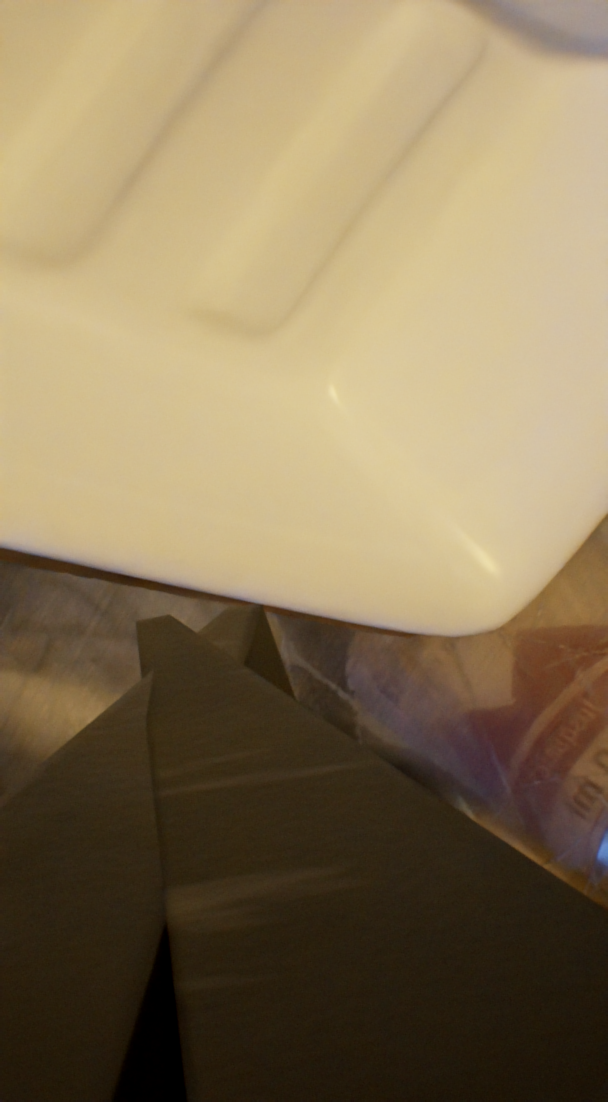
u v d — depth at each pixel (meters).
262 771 0.061
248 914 0.052
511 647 0.260
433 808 0.056
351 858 0.054
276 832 0.057
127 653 0.219
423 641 0.248
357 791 0.058
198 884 0.054
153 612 0.217
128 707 0.069
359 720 0.252
